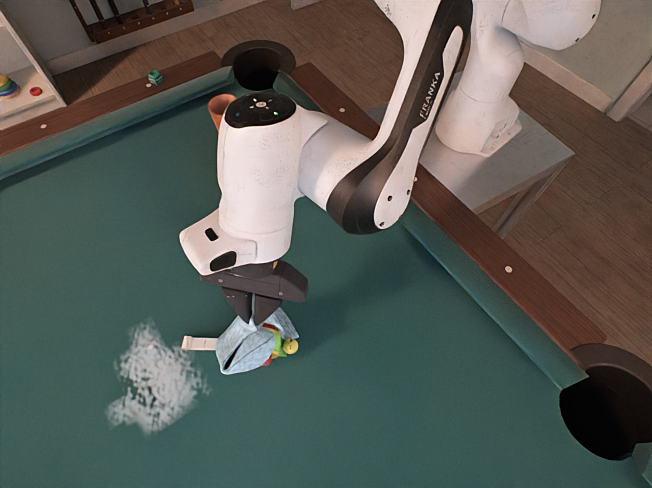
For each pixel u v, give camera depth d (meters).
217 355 0.622
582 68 2.012
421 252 0.737
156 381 0.615
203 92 0.926
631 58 1.813
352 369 0.625
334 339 0.650
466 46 2.319
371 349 0.642
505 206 1.714
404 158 0.383
